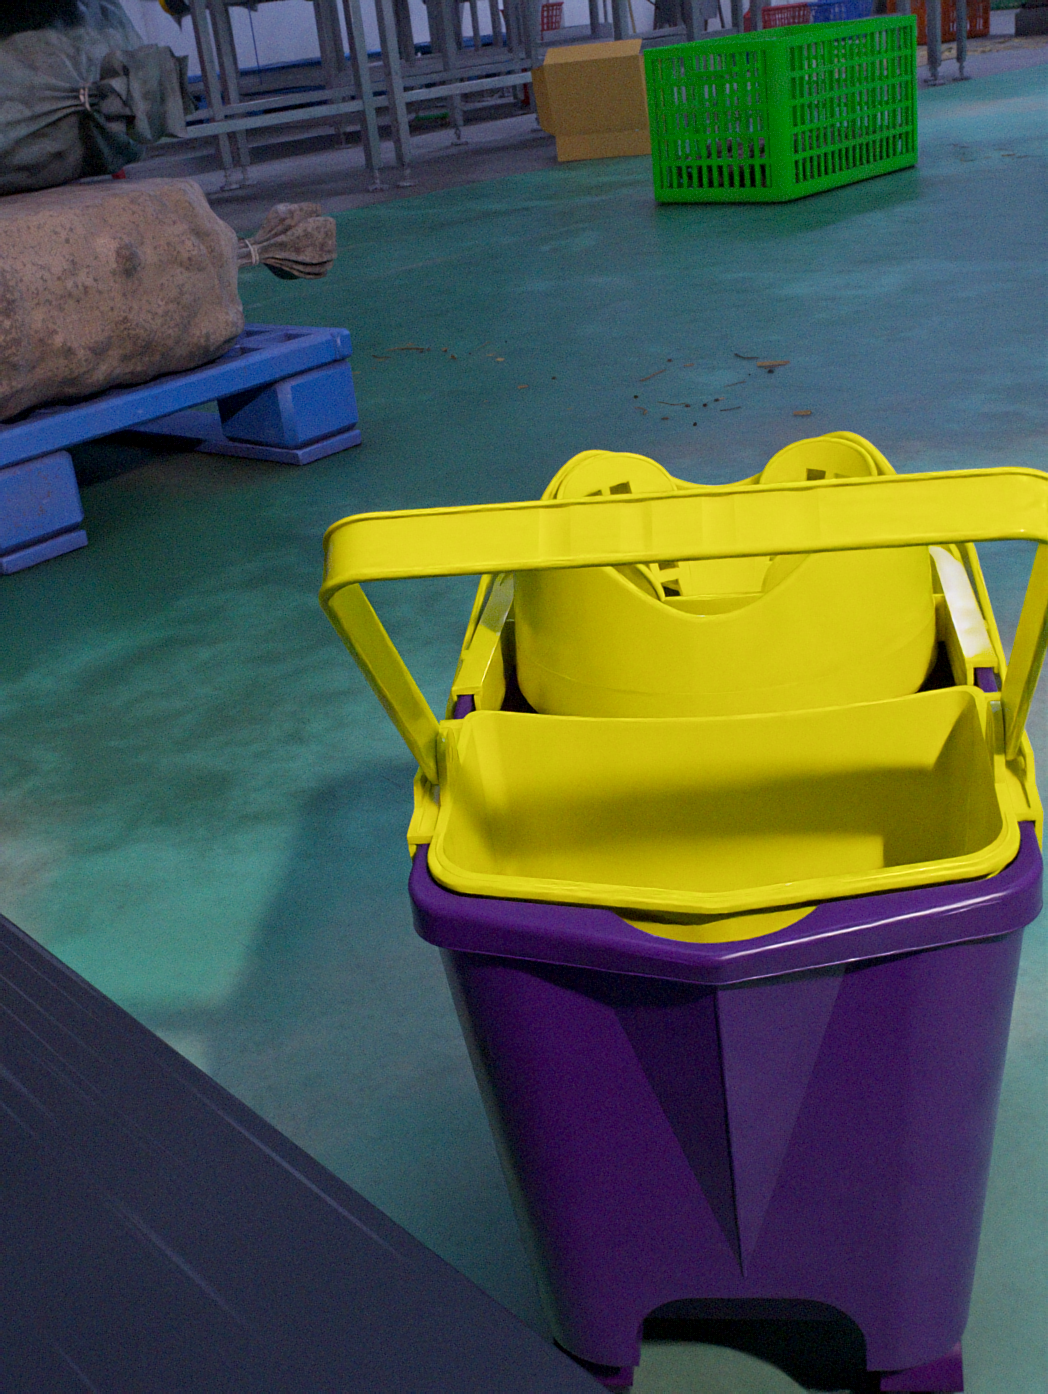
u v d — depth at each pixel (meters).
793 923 0.491
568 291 3.011
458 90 5.208
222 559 1.727
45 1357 0.388
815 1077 0.528
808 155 3.786
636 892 0.508
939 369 2.137
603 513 0.423
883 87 3.950
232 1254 0.413
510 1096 0.555
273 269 2.188
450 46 6.248
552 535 0.424
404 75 7.039
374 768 1.207
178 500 1.967
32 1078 0.494
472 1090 0.837
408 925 0.994
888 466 0.685
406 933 0.986
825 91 3.788
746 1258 0.570
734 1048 0.511
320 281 3.478
